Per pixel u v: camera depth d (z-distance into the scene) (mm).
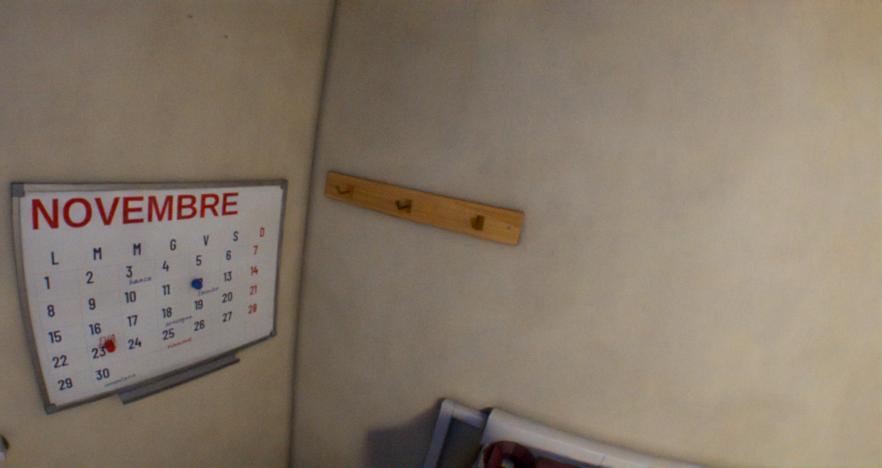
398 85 1082
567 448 674
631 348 670
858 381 311
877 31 345
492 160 910
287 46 1101
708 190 607
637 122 709
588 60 777
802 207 470
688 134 639
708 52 610
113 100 685
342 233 1179
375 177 1114
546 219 822
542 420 765
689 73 638
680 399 576
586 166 775
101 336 668
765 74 530
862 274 358
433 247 992
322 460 1204
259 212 1081
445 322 955
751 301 519
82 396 607
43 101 552
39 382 519
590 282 748
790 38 488
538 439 721
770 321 484
